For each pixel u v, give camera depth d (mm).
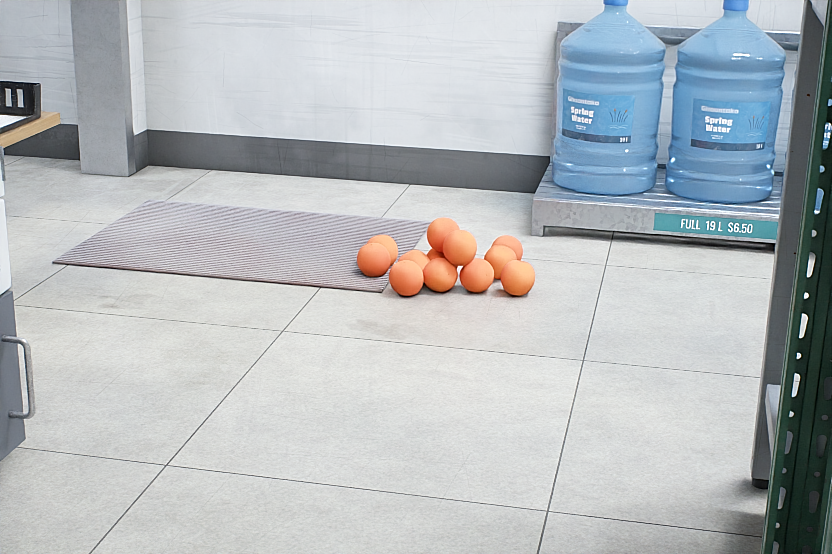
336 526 1846
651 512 1902
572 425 2181
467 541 1814
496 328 2608
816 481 1328
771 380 1915
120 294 2759
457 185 3653
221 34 3660
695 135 3141
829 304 1267
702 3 3356
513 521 1869
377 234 3191
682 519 1884
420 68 3569
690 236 3138
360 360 2435
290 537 1815
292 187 3627
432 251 2872
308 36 3608
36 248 3052
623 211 3154
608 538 1829
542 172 3588
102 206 3406
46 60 3800
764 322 2669
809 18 1743
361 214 3379
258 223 3262
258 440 2104
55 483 1953
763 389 1922
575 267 2991
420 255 2832
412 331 2583
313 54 3622
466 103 3573
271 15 3612
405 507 1903
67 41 3767
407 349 2492
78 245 3061
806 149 1798
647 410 2244
